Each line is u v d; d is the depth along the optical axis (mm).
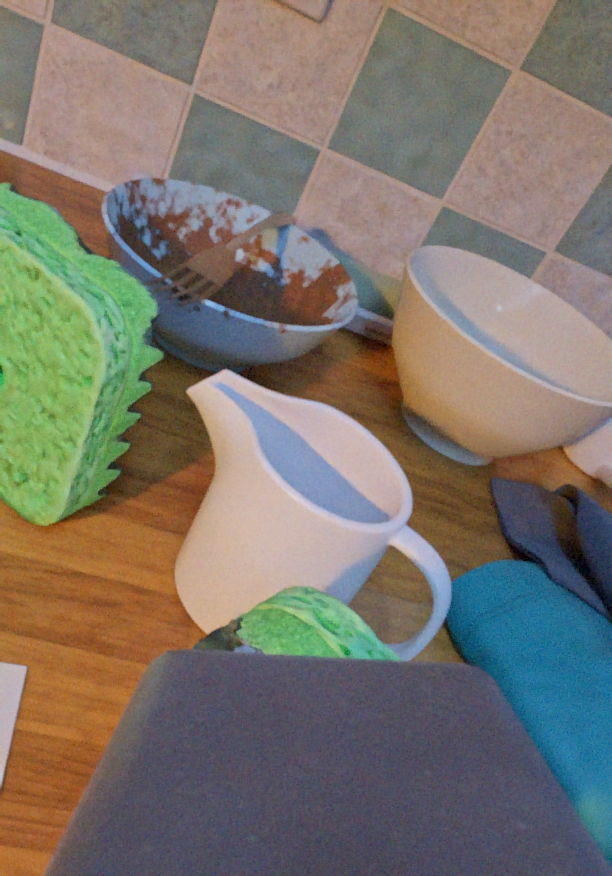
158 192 447
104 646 266
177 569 296
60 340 243
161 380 402
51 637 260
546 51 503
